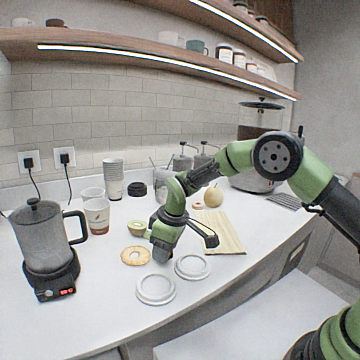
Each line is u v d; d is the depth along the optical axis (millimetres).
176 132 969
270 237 555
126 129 819
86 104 692
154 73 808
